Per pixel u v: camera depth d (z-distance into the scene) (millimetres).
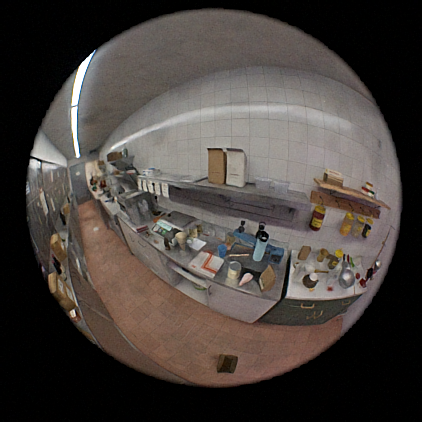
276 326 728
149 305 1031
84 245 1631
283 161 793
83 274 869
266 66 517
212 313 1055
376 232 315
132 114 1480
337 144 505
